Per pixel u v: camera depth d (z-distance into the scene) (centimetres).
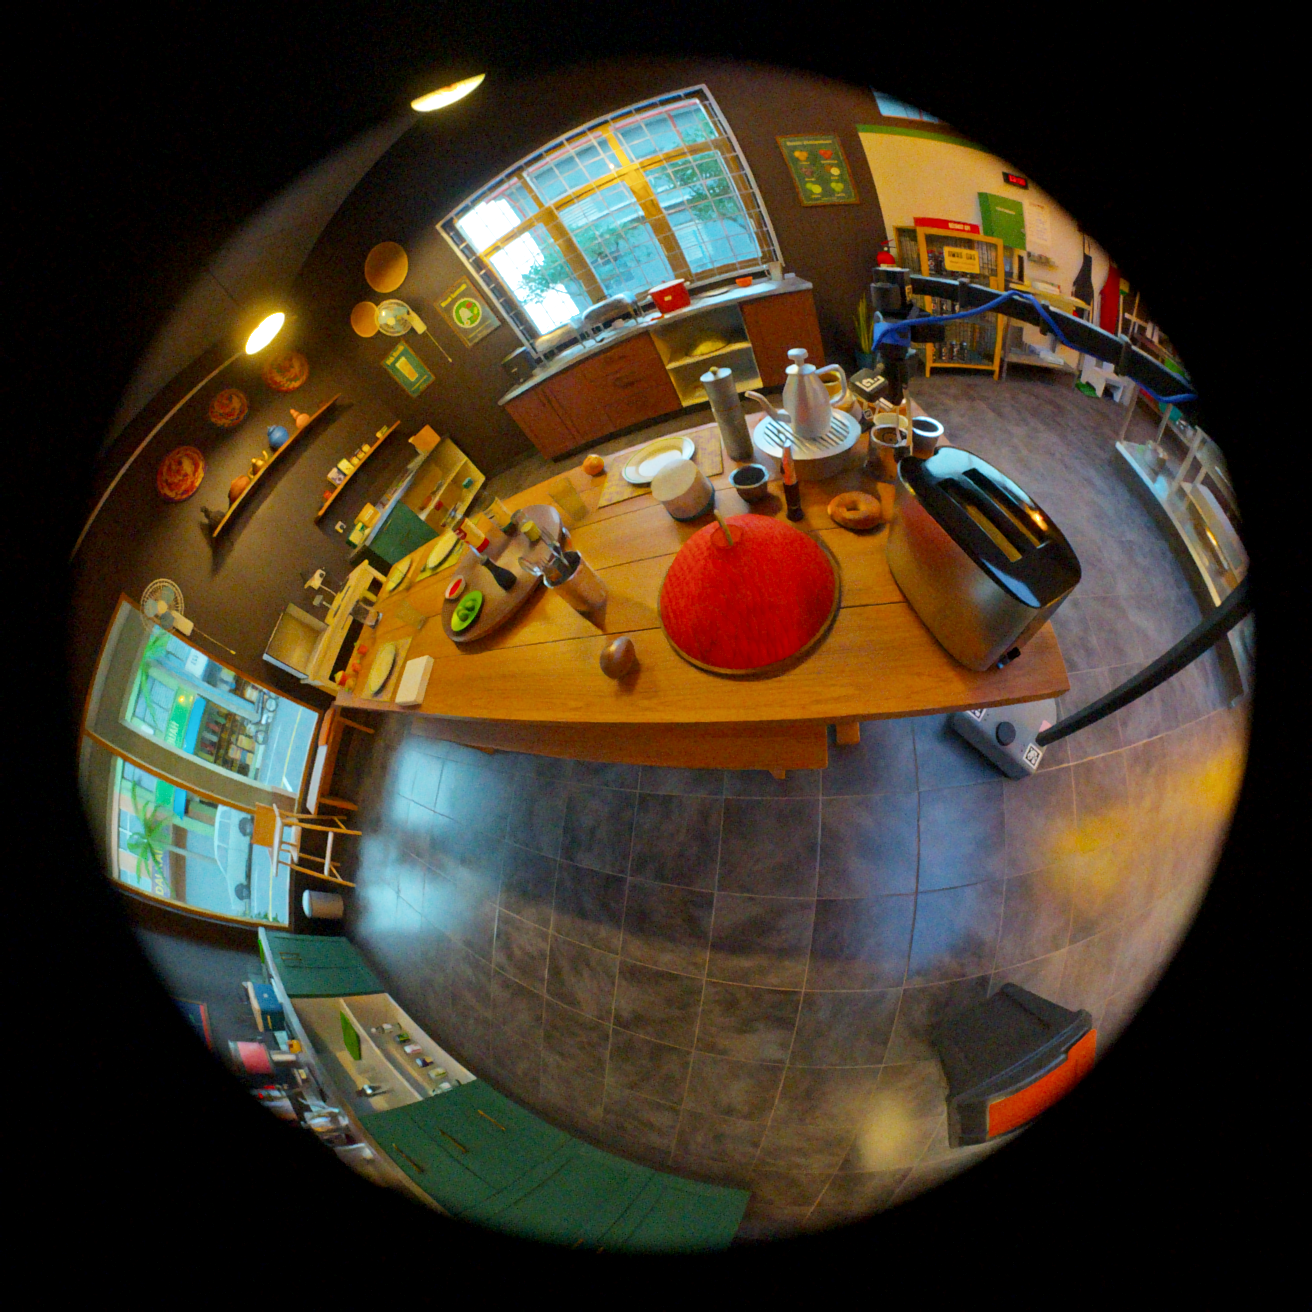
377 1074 49.1
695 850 110.5
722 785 117.6
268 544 164.4
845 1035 57.5
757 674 52.1
